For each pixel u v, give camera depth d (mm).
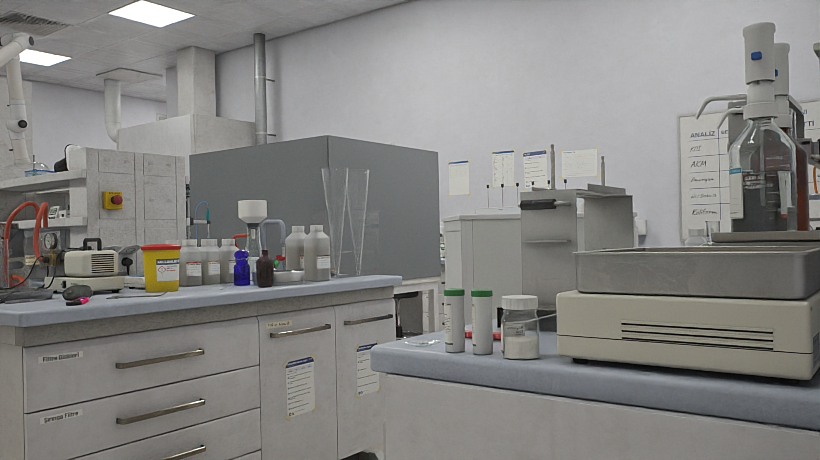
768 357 768
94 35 7254
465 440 966
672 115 4966
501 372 950
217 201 4109
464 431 967
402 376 1050
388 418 1050
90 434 1947
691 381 803
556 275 1262
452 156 6113
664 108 4999
